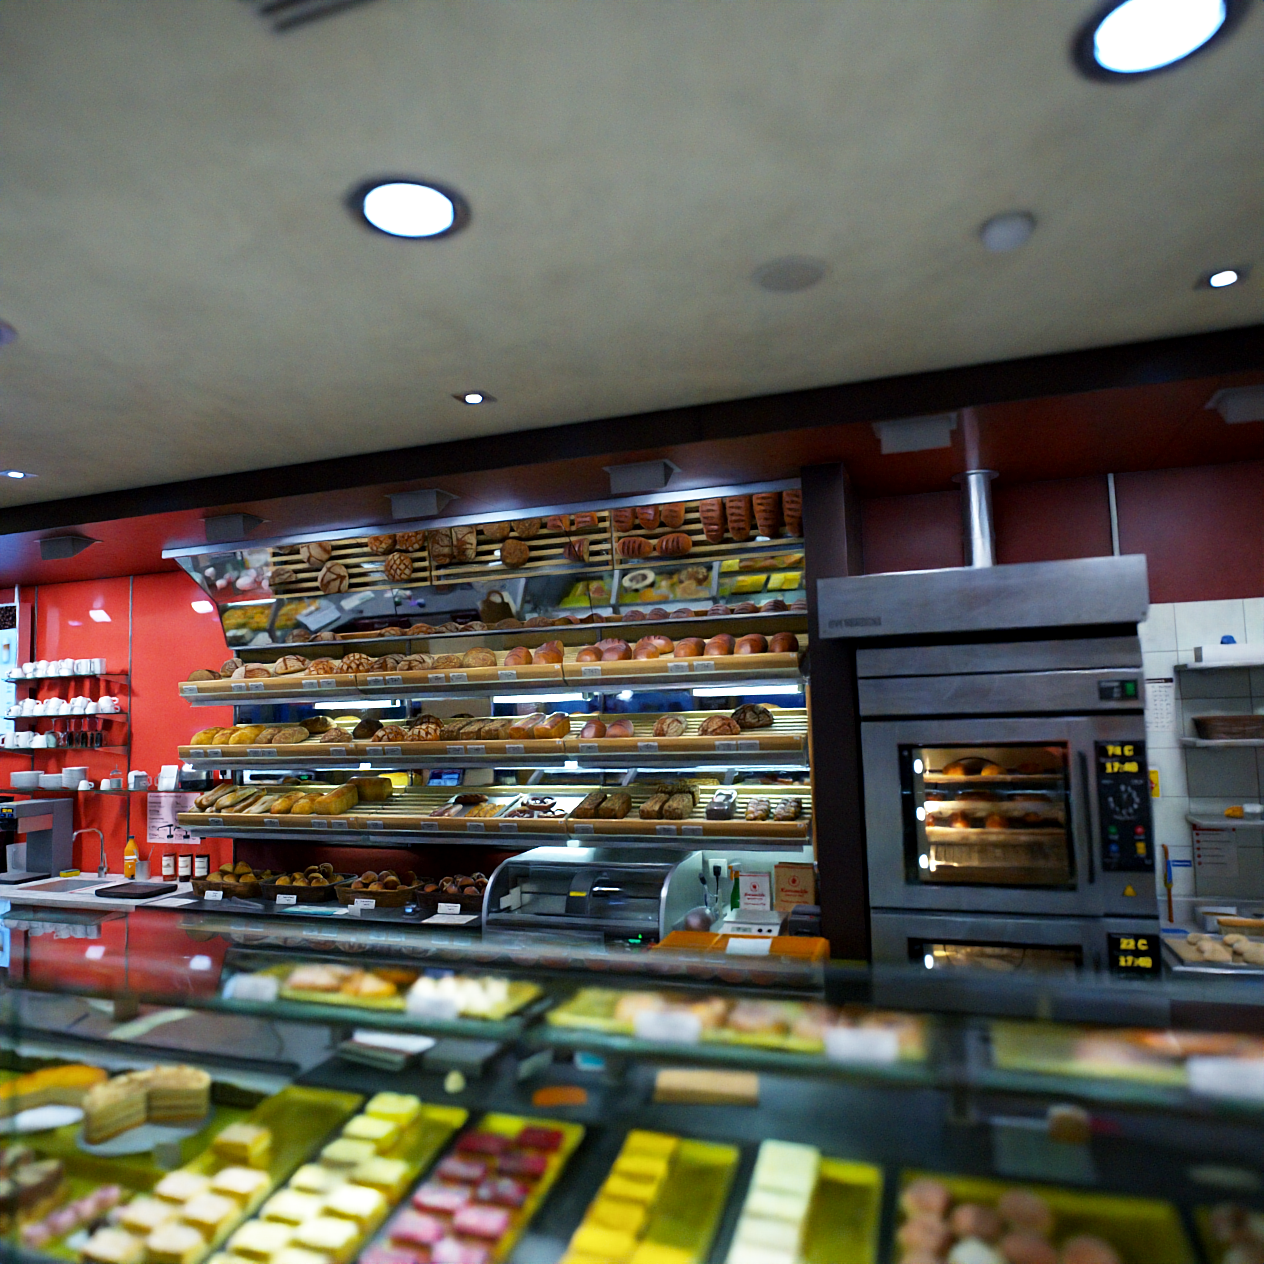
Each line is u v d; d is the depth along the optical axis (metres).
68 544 4.529
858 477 3.821
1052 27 1.444
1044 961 3.594
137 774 5.393
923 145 1.749
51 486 4.050
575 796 4.486
